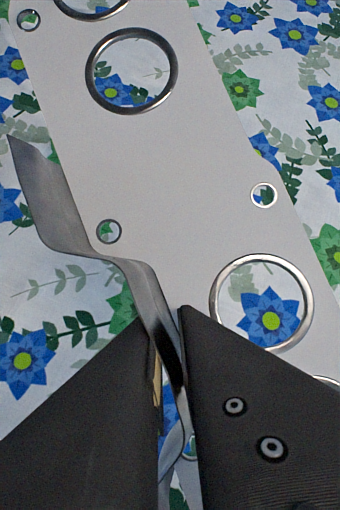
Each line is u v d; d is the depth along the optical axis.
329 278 0.370
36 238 0.353
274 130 0.438
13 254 0.344
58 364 0.311
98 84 0.435
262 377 0.063
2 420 0.291
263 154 0.422
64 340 0.320
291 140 0.435
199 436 0.055
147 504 0.051
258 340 0.338
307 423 0.050
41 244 0.351
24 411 0.295
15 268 0.339
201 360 0.073
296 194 0.405
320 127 0.448
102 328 0.327
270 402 0.056
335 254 0.382
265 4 0.526
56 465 0.050
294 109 0.454
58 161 0.388
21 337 0.317
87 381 0.072
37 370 0.308
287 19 0.519
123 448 0.053
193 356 0.077
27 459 0.052
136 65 0.454
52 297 0.333
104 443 0.054
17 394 0.299
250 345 0.076
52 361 0.312
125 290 0.343
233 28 0.499
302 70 0.483
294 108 0.455
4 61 0.433
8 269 0.338
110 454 0.051
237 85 0.459
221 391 0.061
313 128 0.446
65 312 0.329
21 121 0.403
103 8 0.486
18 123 0.402
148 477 0.055
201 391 0.064
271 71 0.476
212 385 0.064
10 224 0.355
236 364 0.069
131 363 0.077
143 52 0.464
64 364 0.312
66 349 0.317
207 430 0.054
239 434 0.051
